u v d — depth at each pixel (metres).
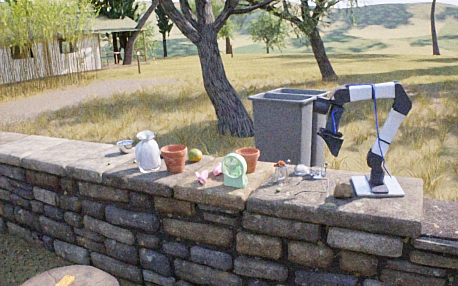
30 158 2.263
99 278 1.488
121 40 23.978
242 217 1.672
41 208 2.399
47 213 2.342
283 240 1.608
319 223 1.460
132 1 22.956
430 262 1.298
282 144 2.994
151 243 1.963
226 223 1.697
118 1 21.852
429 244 1.294
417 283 1.344
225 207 1.645
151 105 7.493
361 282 1.492
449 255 1.290
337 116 1.517
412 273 1.368
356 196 1.510
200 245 1.836
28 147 2.524
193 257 1.831
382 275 1.417
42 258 2.424
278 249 1.595
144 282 2.128
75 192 2.186
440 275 1.297
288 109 2.874
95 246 2.210
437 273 1.302
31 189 2.422
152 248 1.977
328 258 1.502
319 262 1.509
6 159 2.391
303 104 2.835
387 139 1.487
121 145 2.221
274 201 1.522
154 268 1.987
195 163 2.020
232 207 1.621
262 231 1.592
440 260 1.282
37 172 2.320
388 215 1.332
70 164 2.108
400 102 1.410
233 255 1.759
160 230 1.935
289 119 2.893
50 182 2.231
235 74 13.194
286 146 2.977
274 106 2.941
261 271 1.663
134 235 2.043
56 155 2.298
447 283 1.319
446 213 1.450
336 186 1.504
